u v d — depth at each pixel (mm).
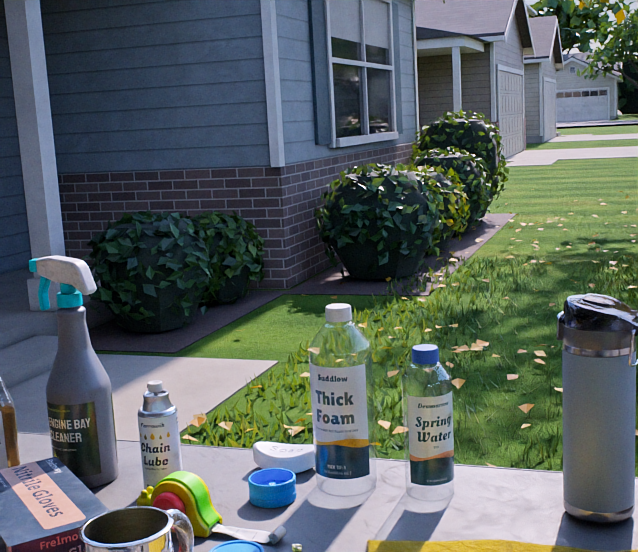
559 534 1016
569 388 1020
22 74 5250
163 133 6801
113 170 6995
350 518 1085
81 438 1200
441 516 1078
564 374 1029
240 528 1062
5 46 7041
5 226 7053
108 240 5335
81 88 6957
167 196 6874
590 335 989
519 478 1176
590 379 997
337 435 1131
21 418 3939
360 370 1123
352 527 1061
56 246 5456
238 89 6546
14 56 5245
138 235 5213
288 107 6707
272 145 6486
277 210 6606
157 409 1155
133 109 6846
